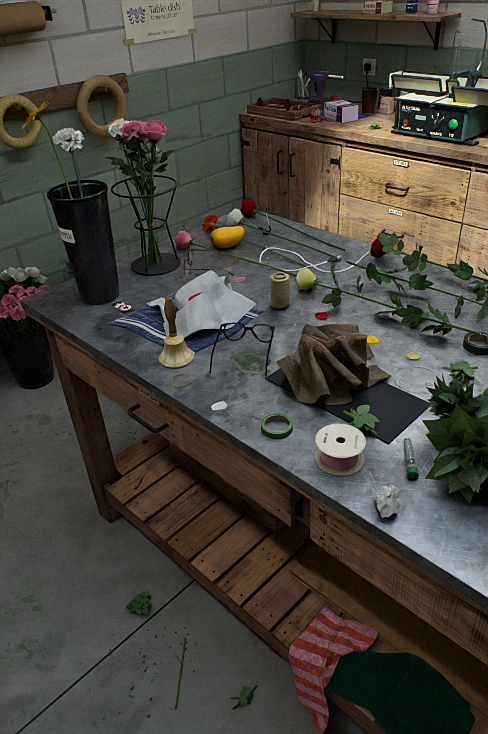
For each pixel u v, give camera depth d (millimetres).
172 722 1563
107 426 2565
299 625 1534
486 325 1408
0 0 2300
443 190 2700
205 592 1875
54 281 2944
